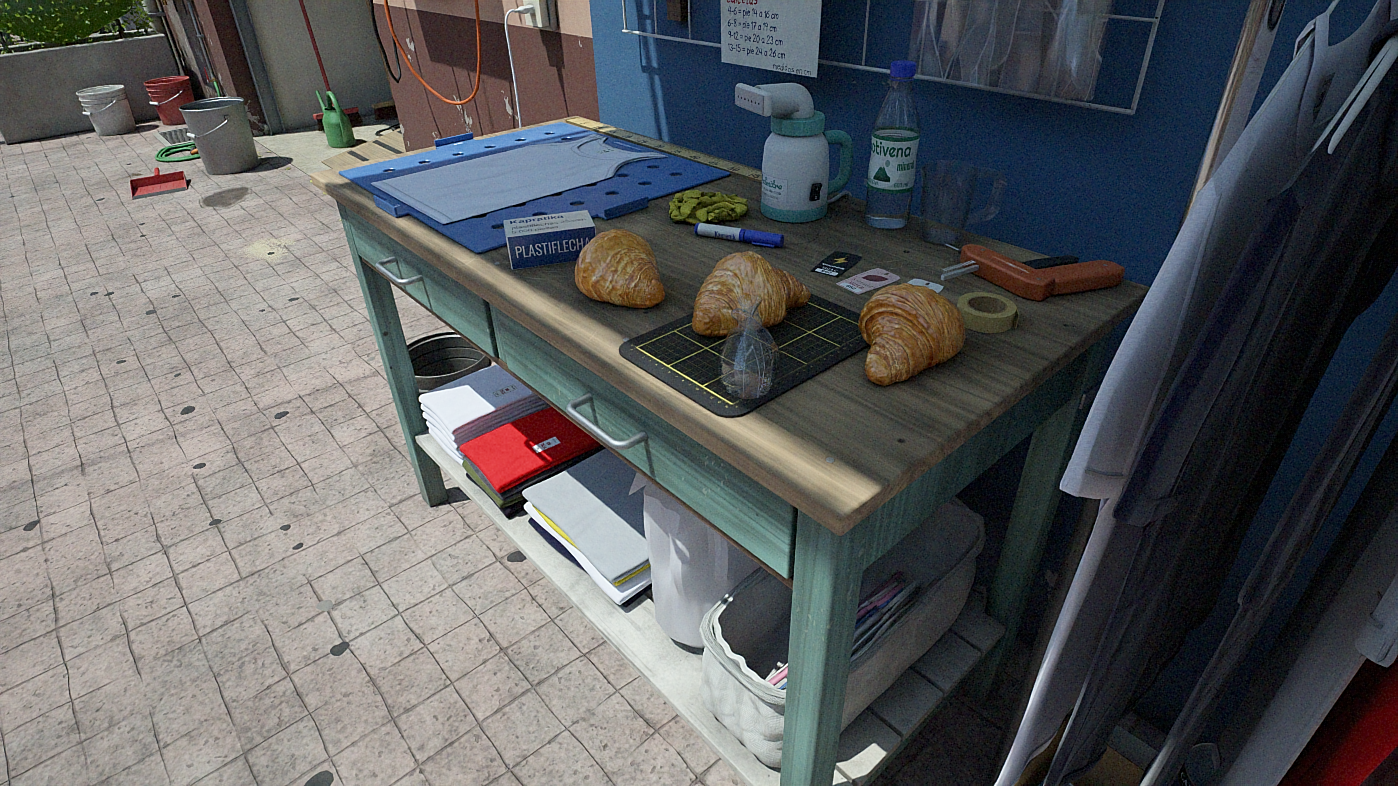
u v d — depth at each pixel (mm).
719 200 1064
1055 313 814
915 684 1065
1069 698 713
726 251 974
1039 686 576
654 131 1604
